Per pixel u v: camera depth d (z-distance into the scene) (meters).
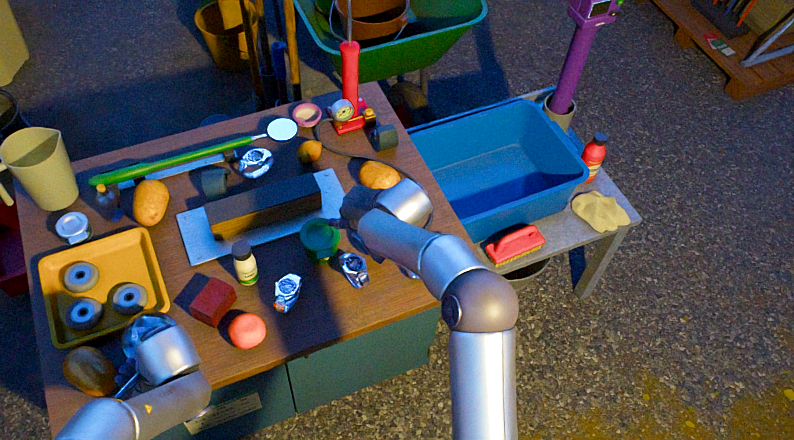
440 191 1.508
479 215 1.661
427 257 0.880
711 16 2.986
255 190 1.404
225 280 1.352
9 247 2.276
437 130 1.821
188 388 0.904
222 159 1.529
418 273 0.912
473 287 0.810
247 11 2.272
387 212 1.055
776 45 2.944
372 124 1.612
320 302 1.333
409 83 2.309
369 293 1.350
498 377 0.810
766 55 2.845
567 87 1.866
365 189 1.226
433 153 1.883
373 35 2.239
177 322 1.294
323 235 1.357
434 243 0.886
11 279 2.073
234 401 1.669
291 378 1.703
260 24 2.061
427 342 1.896
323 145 1.559
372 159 1.545
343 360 1.750
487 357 0.806
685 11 3.046
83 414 0.738
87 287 1.307
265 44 2.126
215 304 1.263
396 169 1.533
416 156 1.565
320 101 1.654
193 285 1.342
